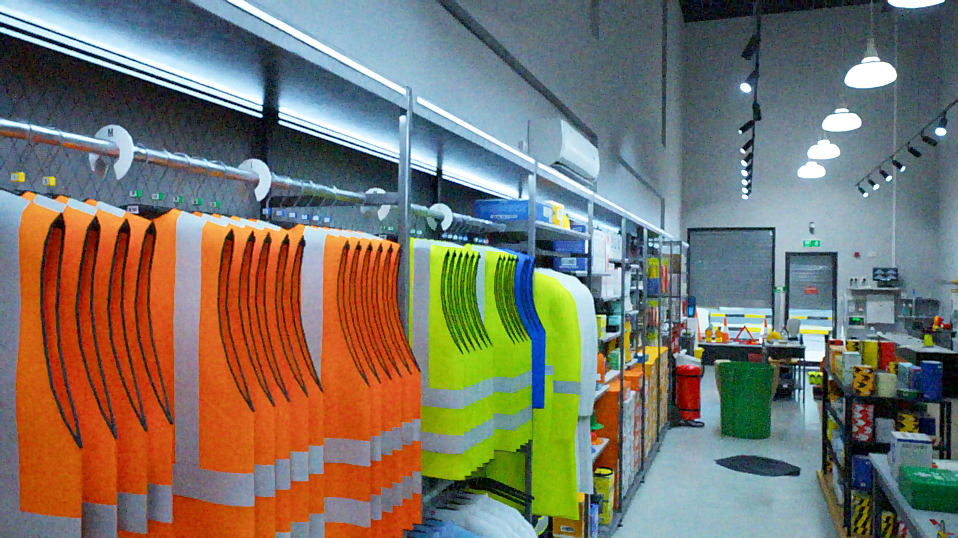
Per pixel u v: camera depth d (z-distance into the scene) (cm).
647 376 677.4
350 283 147.5
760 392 788.1
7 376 84.1
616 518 496.4
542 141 466.0
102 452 86.9
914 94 1363.3
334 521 144.1
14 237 84.0
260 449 114.5
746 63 1467.2
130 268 96.7
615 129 738.5
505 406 232.2
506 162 288.4
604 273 486.5
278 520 118.0
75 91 145.6
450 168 306.8
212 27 132.5
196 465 112.3
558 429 294.0
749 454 720.8
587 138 643.6
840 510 525.7
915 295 1360.4
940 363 462.9
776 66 1447.5
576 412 299.4
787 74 1440.3
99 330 92.5
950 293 1264.8
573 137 489.3
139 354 96.1
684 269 1023.5
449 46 345.0
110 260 92.3
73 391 88.1
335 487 144.4
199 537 112.7
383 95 169.7
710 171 1489.9
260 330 119.4
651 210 1079.1
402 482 160.2
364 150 246.6
